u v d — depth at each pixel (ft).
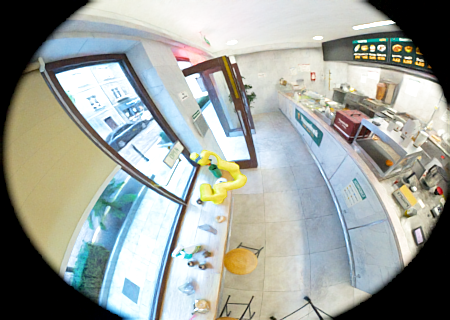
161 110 3.082
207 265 1.820
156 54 2.051
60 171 0.719
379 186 1.777
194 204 3.516
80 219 0.767
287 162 7.015
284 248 3.299
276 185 5.988
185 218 3.137
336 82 8.978
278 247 3.414
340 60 5.458
